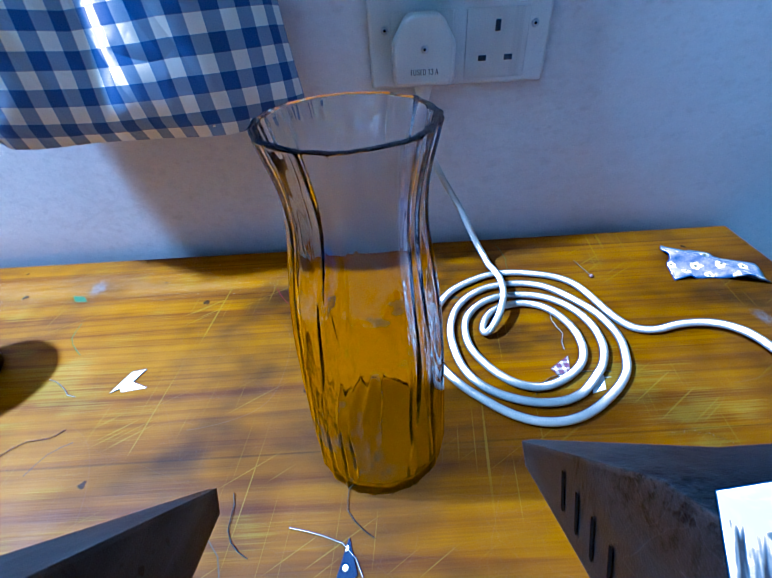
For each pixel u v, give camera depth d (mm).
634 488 53
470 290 377
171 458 260
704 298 355
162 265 429
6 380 316
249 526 227
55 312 377
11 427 283
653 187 427
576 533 73
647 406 275
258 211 425
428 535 220
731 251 406
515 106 370
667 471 51
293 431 271
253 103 301
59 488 248
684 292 362
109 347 339
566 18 329
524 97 366
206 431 274
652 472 51
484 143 391
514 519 224
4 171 388
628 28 335
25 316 375
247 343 336
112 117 304
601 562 66
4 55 270
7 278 423
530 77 347
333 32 328
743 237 473
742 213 452
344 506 233
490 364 301
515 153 398
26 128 299
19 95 285
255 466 254
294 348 330
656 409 273
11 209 412
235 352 329
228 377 309
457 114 373
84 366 324
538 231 456
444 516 227
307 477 247
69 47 281
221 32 269
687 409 272
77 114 301
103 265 434
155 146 379
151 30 264
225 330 349
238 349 331
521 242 435
